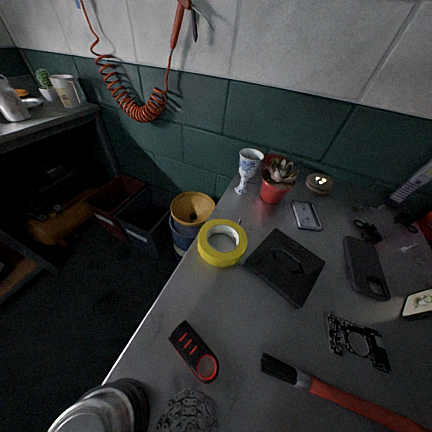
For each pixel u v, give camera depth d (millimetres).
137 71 761
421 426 225
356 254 426
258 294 357
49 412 732
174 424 222
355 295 367
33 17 792
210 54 605
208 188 1073
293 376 256
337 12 424
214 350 287
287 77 557
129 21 640
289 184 507
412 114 486
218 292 354
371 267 403
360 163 628
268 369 262
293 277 365
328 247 452
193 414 234
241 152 498
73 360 861
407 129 511
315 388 244
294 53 511
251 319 324
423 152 529
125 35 679
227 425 229
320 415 240
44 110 875
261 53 544
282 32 491
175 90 747
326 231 490
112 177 1488
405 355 296
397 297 369
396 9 383
